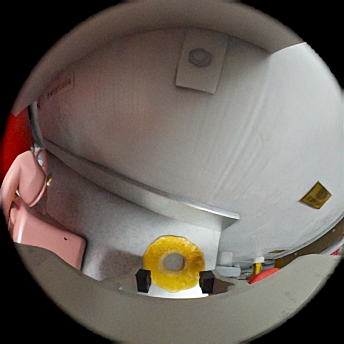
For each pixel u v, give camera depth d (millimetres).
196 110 65
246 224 135
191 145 83
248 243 185
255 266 259
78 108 81
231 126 65
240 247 211
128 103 71
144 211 157
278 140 58
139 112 75
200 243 136
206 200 121
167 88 59
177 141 84
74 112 86
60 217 103
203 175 99
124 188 140
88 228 114
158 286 82
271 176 77
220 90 52
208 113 64
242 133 65
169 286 82
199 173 99
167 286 82
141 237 129
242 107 55
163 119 75
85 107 79
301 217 95
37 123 141
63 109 85
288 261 183
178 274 96
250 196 99
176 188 121
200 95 58
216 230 149
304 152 52
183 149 87
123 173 132
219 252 259
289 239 147
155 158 101
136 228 136
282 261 211
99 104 75
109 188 158
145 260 101
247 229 144
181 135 80
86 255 86
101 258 92
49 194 117
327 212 67
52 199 115
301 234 126
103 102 73
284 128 51
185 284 87
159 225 146
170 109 69
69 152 143
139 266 100
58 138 137
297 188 73
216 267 206
